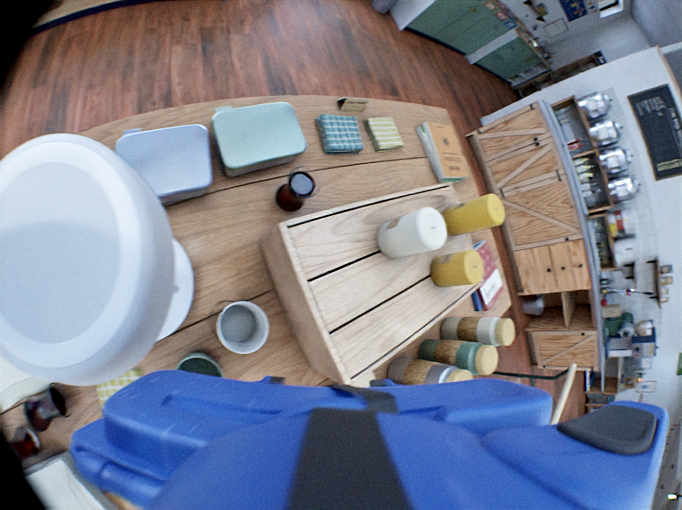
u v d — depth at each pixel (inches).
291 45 53.75
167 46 32.20
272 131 17.09
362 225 16.91
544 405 3.31
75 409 6.52
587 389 188.42
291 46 53.74
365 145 25.64
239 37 44.07
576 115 82.10
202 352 13.29
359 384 19.65
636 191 69.51
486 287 33.35
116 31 21.94
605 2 89.66
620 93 65.69
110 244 3.33
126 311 3.53
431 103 88.94
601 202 87.31
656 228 72.73
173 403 2.83
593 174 86.11
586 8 90.60
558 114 86.79
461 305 31.66
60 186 2.22
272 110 17.17
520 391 4.19
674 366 137.74
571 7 91.78
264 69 48.63
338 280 15.25
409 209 19.87
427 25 86.68
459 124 99.10
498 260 39.27
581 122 81.81
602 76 67.79
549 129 74.94
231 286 16.11
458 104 102.52
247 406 3.38
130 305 3.63
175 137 12.37
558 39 131.86
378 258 17.35
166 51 32.28
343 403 2.91
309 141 21.56
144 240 4.05
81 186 2.67
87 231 2.86
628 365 166.40
